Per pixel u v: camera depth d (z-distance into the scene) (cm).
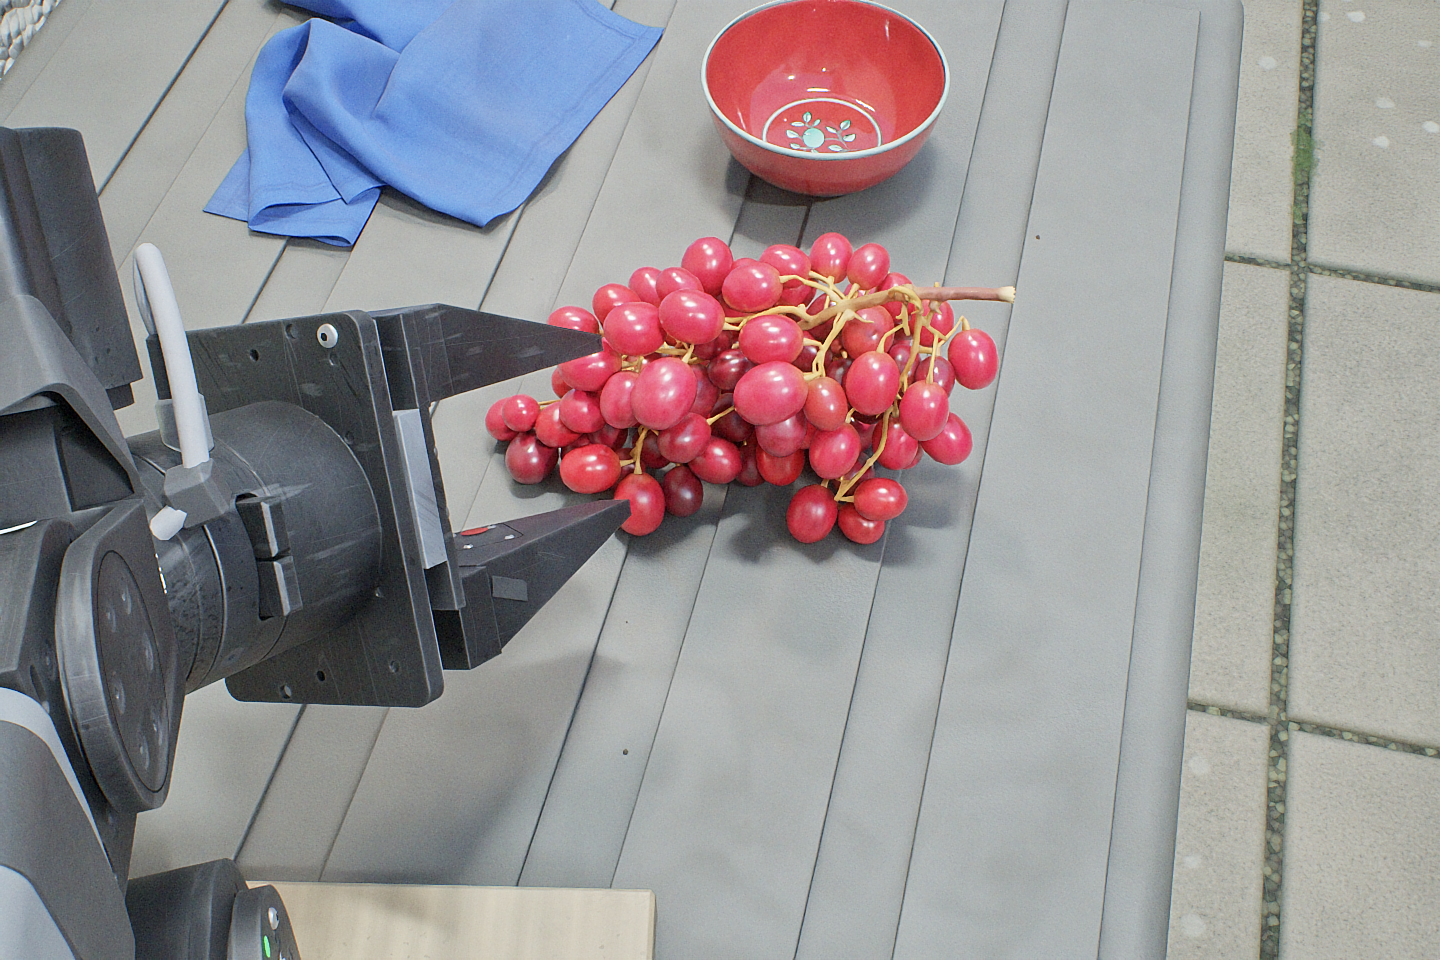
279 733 54.3
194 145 71.7
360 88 69.8
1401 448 132.3
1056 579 57.7
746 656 55.9
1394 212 148.0
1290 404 135.6
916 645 56.5
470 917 48.7
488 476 60.6
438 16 73.3
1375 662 120.5
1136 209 68.6
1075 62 74.2
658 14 76.9
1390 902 109.7
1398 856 111.7
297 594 38.5
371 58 69.6
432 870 51.4
